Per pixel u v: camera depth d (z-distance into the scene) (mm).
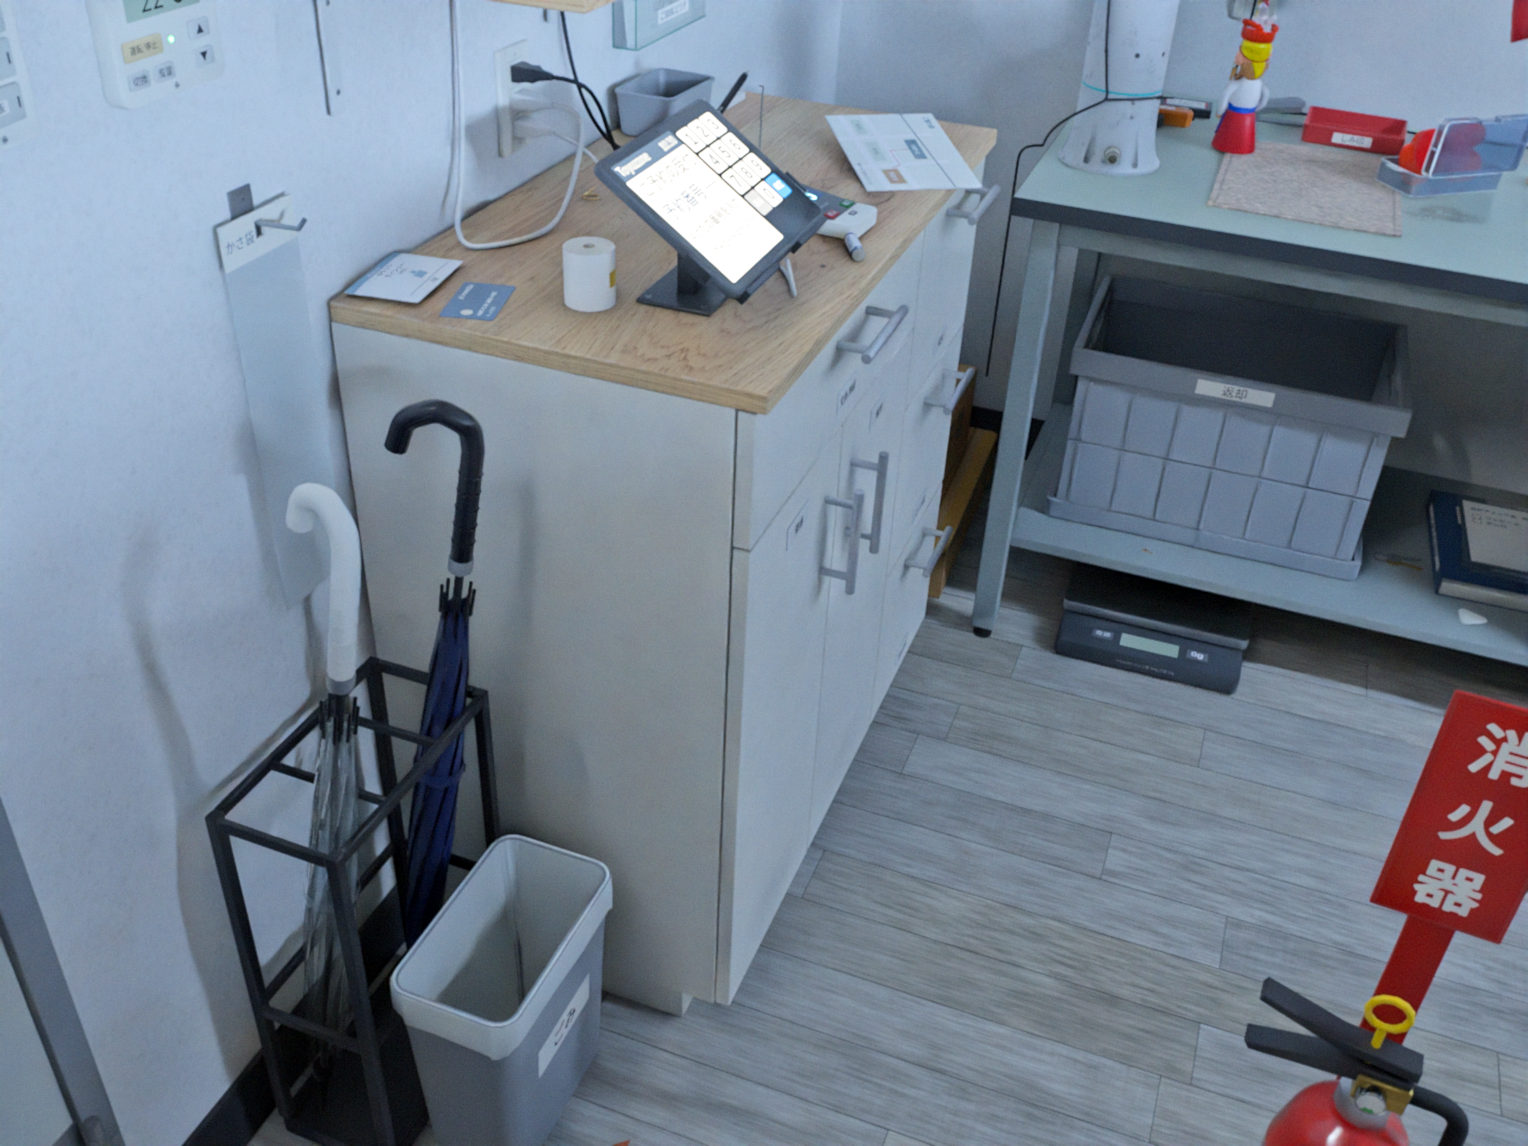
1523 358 2642
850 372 1600
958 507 2744
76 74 1069
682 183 1369
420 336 1400
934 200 1750
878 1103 1746
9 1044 1250
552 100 1662
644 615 1484
